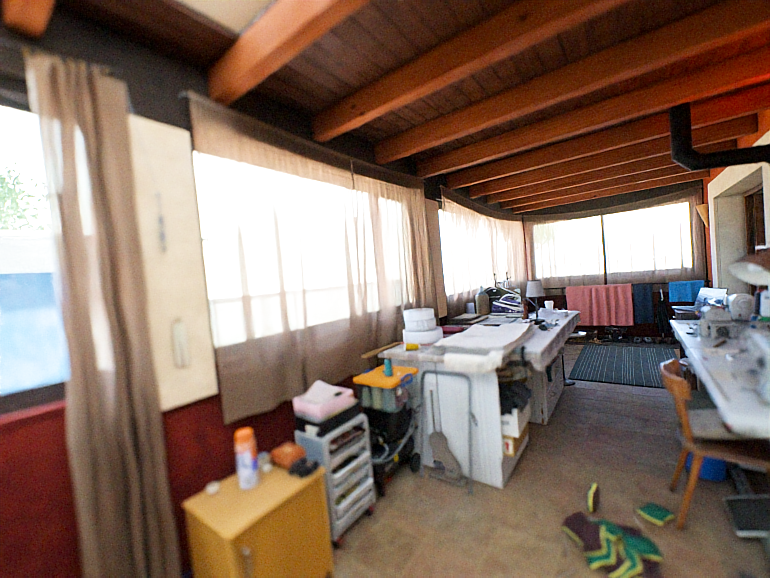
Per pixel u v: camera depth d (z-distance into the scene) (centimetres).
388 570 162.7
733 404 140.2
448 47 167.3
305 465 155.3
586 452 246.5
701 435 171.0
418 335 268.0
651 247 553.4
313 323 211.6
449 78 172.9
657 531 171.0
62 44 128.9
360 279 252.4
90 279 123.5
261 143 191.1
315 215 219.9
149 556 135.9
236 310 175.2
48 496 121.0
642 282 563.7
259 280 183.3
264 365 182.4
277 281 197.2
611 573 146.8
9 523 113.3
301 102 212.6
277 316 196.0
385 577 159.0
